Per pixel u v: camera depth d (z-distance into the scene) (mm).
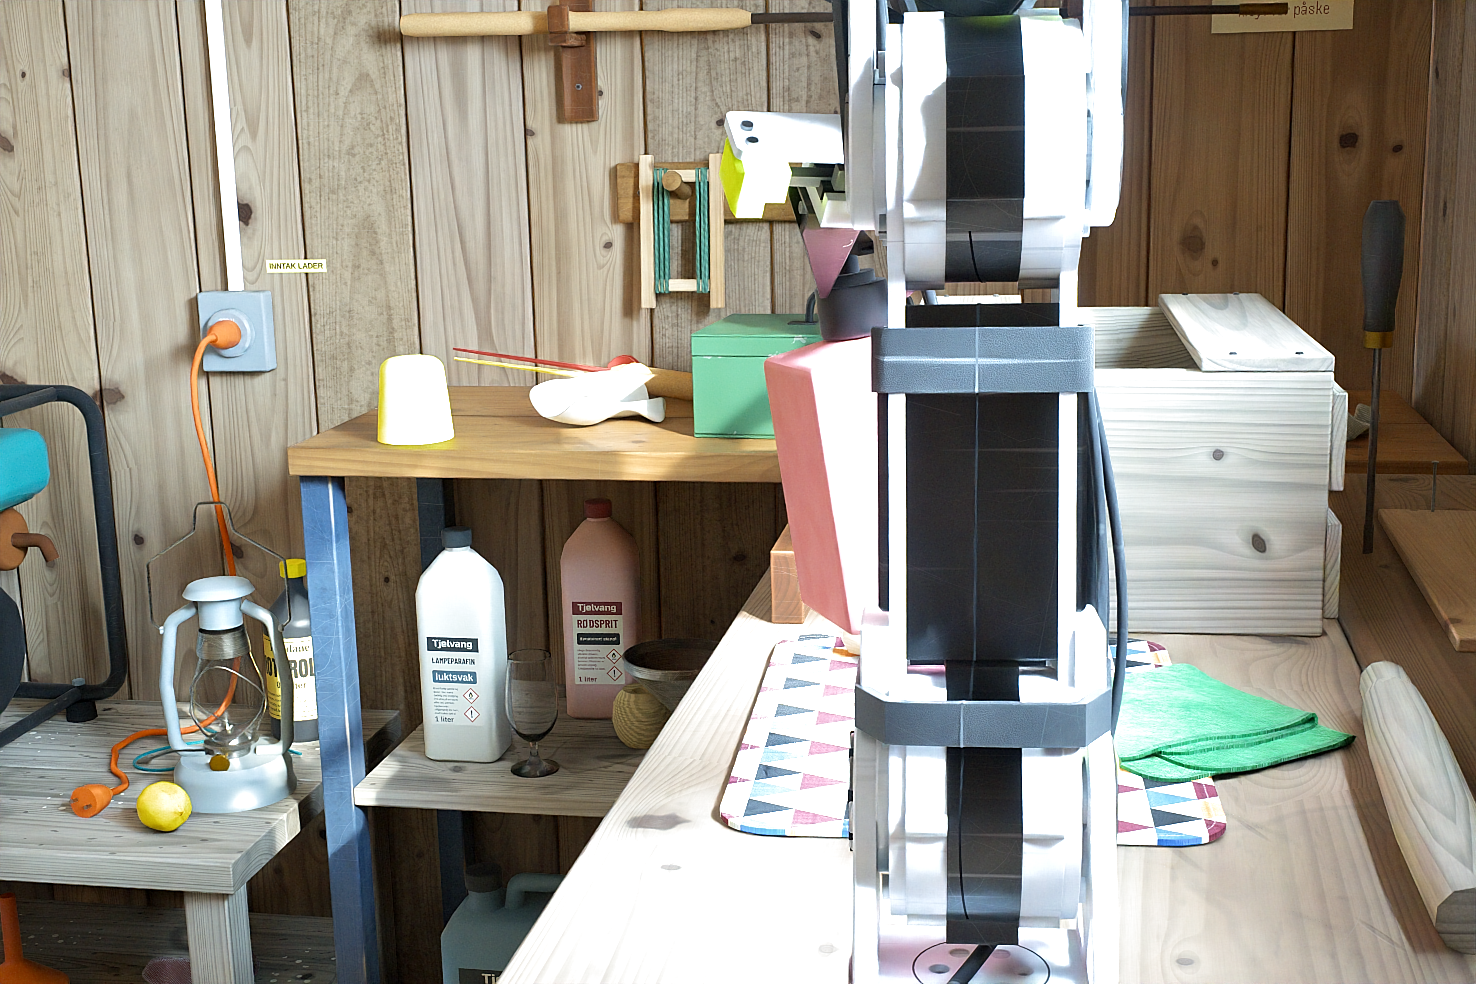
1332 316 2093
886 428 559
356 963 2048
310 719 2292
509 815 2419
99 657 2483
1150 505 1168
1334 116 2048
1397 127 2038
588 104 2179
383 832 2415
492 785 2001
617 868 846
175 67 2287
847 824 879
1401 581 1296
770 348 1869
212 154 2302
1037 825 534
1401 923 771
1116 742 962
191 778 2083
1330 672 1100
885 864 564
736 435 1897
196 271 2342
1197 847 853
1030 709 535
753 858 853
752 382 1881
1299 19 2031
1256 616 1173
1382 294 1322
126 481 2420
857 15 535
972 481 556
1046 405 552
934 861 542
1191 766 932
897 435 557
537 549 2332
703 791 937
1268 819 883
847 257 856
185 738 2325
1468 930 740
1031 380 550
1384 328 1328
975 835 538
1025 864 539
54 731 2363
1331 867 828
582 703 2197
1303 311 2098
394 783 2014
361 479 2357
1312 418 1142
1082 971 575
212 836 2010
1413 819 810
